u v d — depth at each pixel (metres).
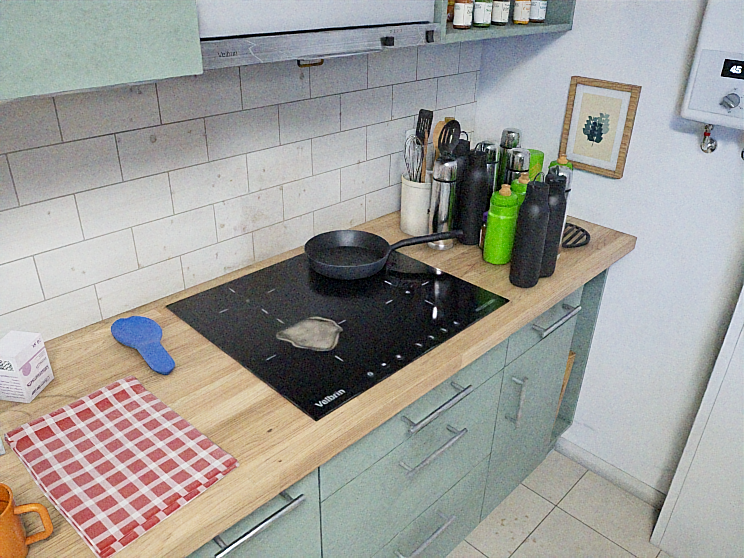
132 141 1.189
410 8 1.221
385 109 1.677
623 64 1.606
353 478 1.147
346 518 1.177
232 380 1.107
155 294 1.351
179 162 1.280
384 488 1.245
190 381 1.101
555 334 1.640
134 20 0.794
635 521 1.938
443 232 1.539
